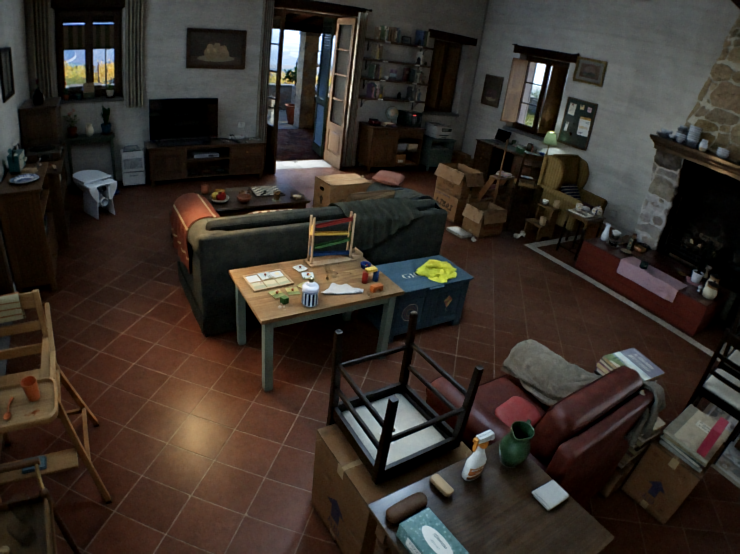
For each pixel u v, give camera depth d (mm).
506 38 7735
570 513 1460
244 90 6457
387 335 3221
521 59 7493
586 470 1782
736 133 4174
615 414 1780
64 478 2009
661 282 4361
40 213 3134
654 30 5448
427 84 7810
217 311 3194
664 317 4384
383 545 1484
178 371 2890
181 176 6105
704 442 1974
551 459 1768
